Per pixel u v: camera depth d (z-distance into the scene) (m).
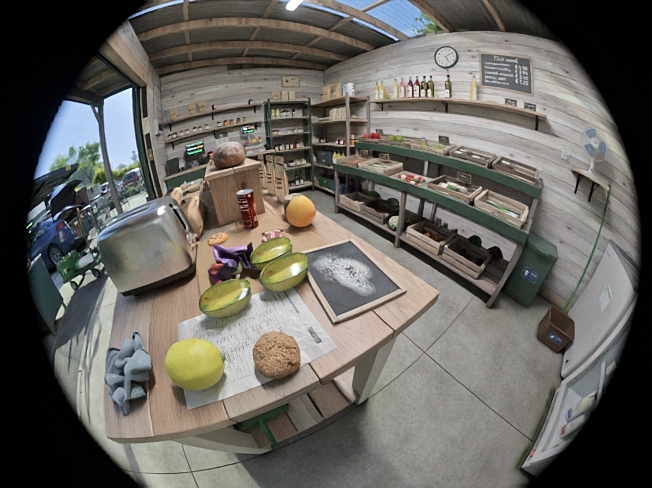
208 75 1.825
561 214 0.890
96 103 0.772
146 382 0.170
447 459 0.438
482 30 0.699
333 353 0.264
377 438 0.612
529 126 0.890
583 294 0.699
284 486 0.392
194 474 0.318
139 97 1.060
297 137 3.204
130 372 0.137
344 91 2.224
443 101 1.417
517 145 1.069
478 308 1.220
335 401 0.655
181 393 0.177
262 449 0.476
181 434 0.130
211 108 2.153
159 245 0.312
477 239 1.622
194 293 0.358
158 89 1.414
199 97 1.947
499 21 0.417
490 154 1.275
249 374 0.226
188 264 0.375
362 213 2.303
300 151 3.372
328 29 1.421
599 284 0.483
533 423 0.380
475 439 0.478
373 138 2.263
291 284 0.379
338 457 0.540
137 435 0.086
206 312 0.290
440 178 1.456
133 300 0.313
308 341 0.281
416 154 1.705
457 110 1.416
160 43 0.767
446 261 1.517
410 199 2.415
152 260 0.309
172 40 0.840
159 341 0.243
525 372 0.684
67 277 0.962
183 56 1.312
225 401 0.185
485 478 0.253
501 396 0.627
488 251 1.615
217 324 0.296
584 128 0.415
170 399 0.163
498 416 0.534
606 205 0.422
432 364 0.924
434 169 1.955
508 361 0.797
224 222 0.633
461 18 0.710
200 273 0.415
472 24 0.729
